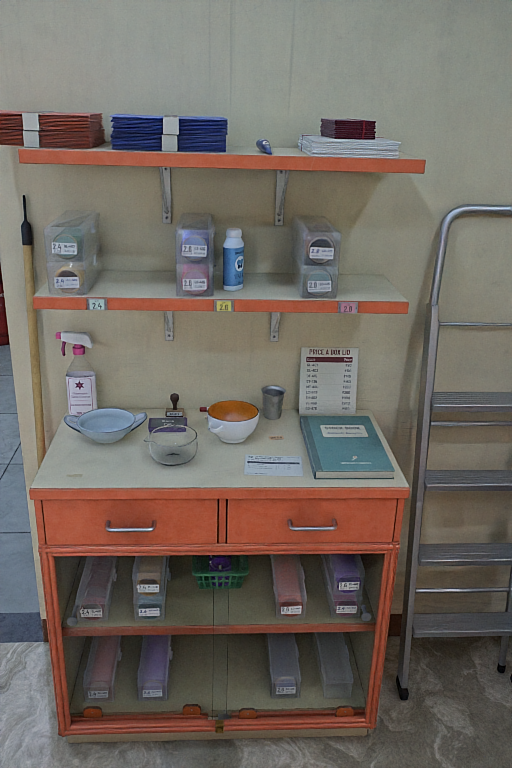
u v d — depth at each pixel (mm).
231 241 1686
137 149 1591
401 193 1867
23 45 1681
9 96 1722
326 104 1770
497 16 1713
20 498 3218
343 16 1695
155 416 2016
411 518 2098
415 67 1748
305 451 1844
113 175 1808
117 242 1875
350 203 1869
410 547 2107
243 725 1970
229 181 1830
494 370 2084
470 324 1994
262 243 1898
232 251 1688
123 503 1667
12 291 1911
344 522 1723
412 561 2092
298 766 1972
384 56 1734
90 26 1673
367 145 1552
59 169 1795
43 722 2084
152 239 1877
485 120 1806
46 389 2028
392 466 1733
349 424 1949
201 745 2026
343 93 1762
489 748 2046
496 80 1770
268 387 2039
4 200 1817
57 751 1994
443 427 2149
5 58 1689
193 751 2007
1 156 1775
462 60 1748
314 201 1862
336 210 1875
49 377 2014
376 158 1555
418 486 2035
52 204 1828
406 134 1809
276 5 1677
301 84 1749
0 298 4964
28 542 2908
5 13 1652
